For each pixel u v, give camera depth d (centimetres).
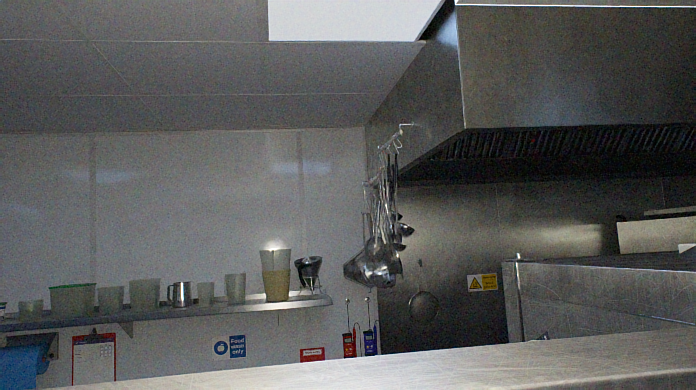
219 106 252.4
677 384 23.2
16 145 281.3
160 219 288.1
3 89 211.3
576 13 164.3
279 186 300.7
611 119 161.6
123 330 278.1
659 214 289.5
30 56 179.4
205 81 214.7
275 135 304.1
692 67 168.4
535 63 159.9
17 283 273.0
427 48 185.6
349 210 305.4
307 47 184.9
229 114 267.9
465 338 306.6
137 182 288.7
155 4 147.3
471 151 299.7
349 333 294.1
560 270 90.9
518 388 22.1
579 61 162.4
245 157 299.7
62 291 275.9
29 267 274.9
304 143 306.2
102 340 274.9
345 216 304.6
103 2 144.7
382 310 300.9
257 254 294.0
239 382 25.5
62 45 171.8
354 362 28.3
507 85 157.5
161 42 173.1
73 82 207.4
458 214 315.5
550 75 160.2
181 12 153.0
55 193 281.3
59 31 161.3
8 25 155.7
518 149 304.3
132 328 277.1
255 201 297.5
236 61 194.3
